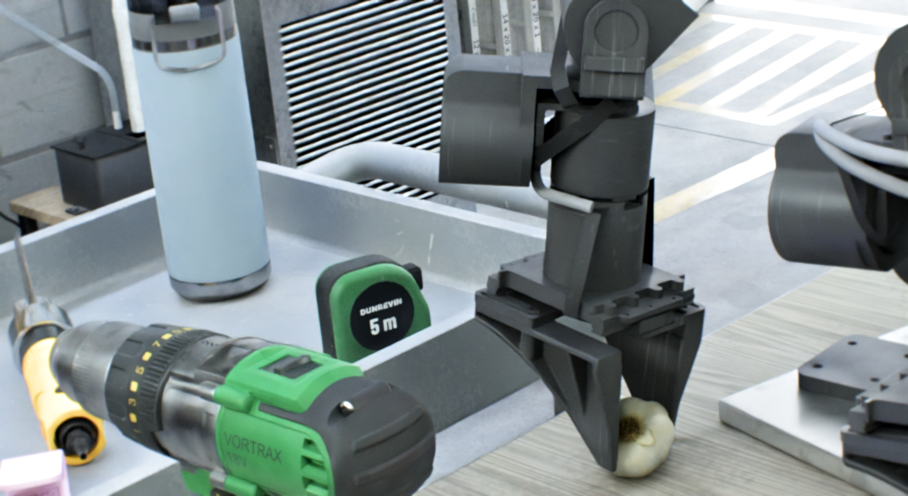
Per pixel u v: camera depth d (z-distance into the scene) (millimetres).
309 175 1655
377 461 783
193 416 832
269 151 3681
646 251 1209
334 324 1402
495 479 1208
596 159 1136
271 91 3627
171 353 853
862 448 954
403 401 798
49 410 1312
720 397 1284
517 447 1245
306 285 1581
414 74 3863
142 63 1504
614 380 1151
